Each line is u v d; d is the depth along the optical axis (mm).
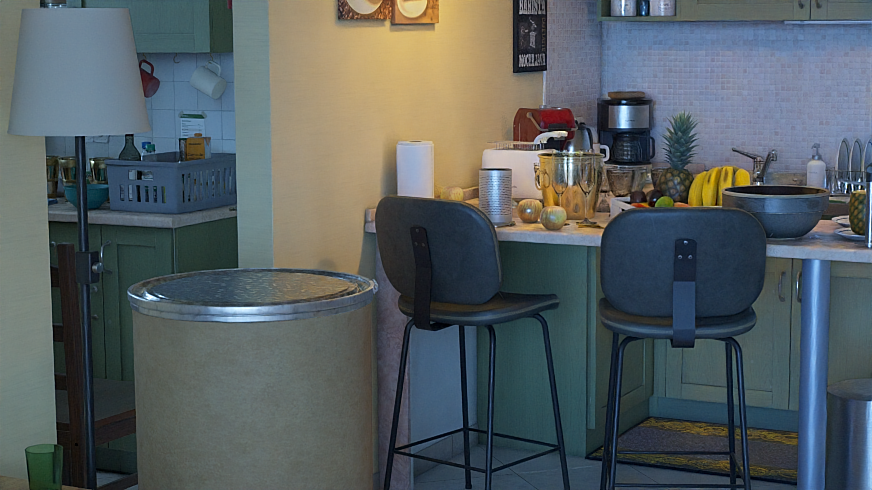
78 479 4440
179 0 5465
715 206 4881
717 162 6643
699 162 6677
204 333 3623
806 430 4828
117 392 4815
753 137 6562
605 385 5833
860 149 6181
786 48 6458
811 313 4777
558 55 6414
